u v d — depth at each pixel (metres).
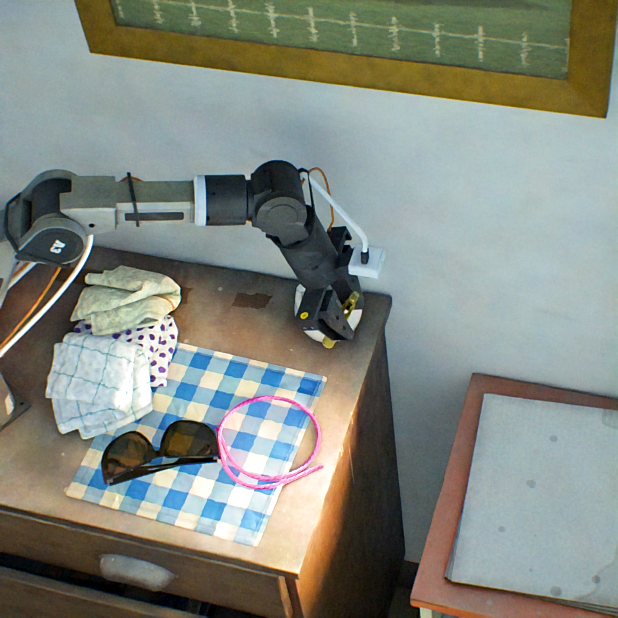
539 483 1.748
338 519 1.786
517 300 1.739
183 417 1.713
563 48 1.374
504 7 1.355
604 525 1.699
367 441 1.885
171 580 1.680
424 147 1.569
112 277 1.814
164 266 1.885
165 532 1.610
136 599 1.730
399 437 2.093
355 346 1.758
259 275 1.855
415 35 1.421
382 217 1.691
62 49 1.627
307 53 1.484
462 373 1.905
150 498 1.642
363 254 1.518
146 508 1.633
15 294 1.882
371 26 1.429
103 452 1.666
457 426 1.835
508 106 1.453
